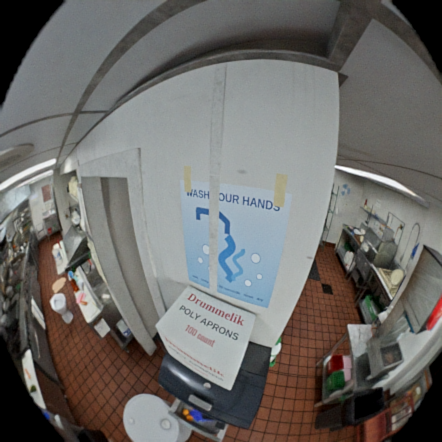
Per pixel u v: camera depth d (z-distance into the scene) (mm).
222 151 227
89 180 630
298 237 222
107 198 867
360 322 1619
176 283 393
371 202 2617
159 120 251
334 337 1570
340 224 3730
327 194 184
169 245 349
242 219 250
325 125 154
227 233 270
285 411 828
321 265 3272
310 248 219
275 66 150
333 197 3618
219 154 228
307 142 174
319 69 125
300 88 150
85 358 823
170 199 301
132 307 1117
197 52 170
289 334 1808
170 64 189
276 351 487
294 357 1464
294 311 2182
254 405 195
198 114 220
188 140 243
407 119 69
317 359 1345
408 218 1133
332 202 3673
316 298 2375
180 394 228
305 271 234
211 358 202
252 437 601
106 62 91
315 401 821
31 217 1614
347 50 63
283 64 144
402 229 1305
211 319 276
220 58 160
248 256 268
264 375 261
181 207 293
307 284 2735
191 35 125
